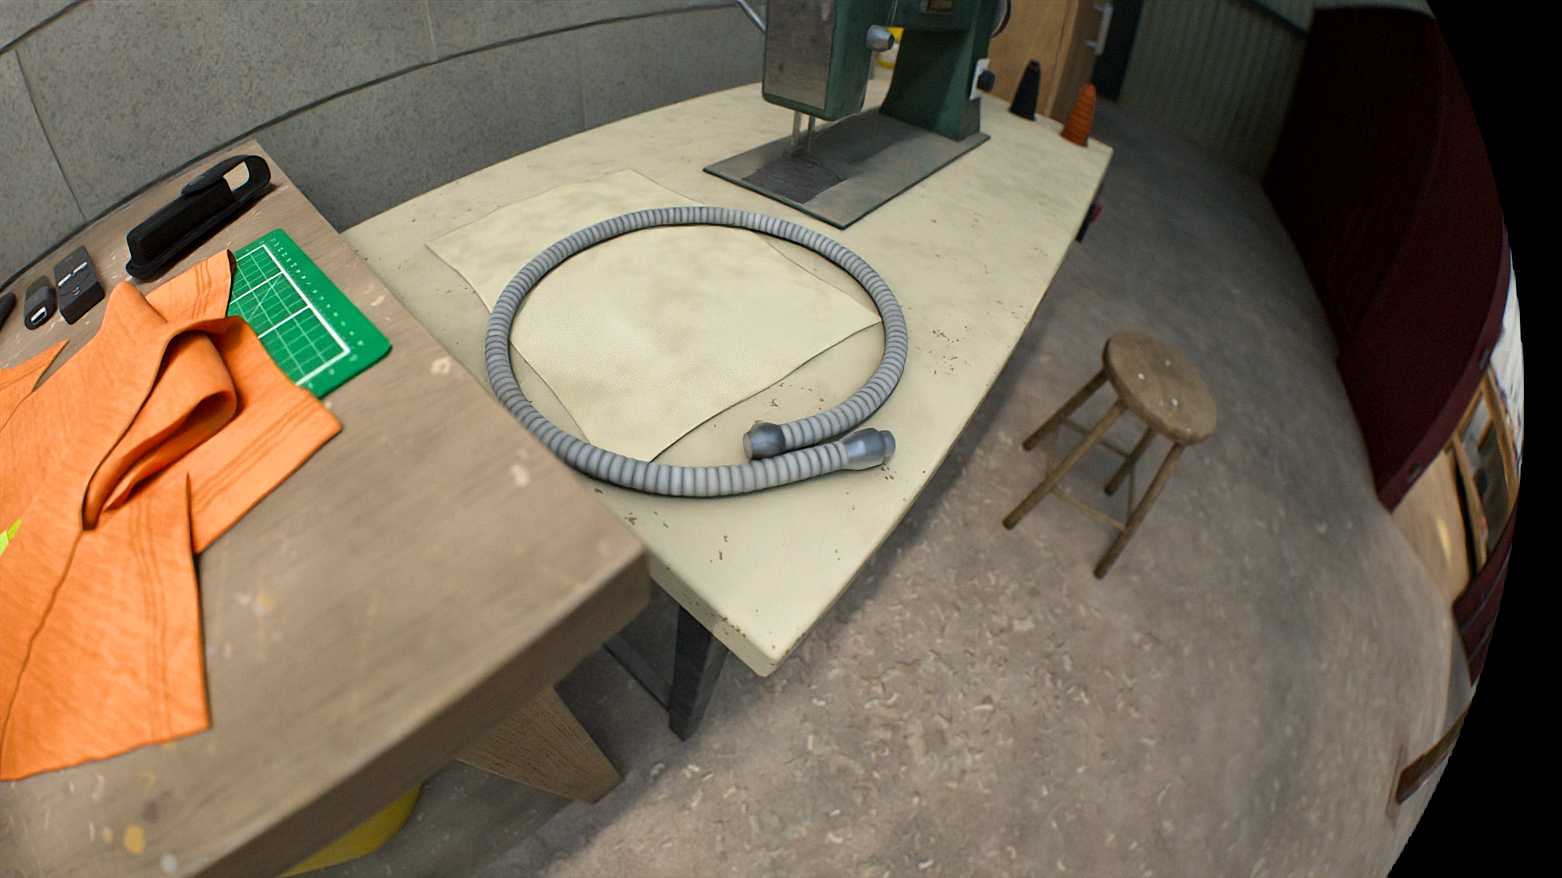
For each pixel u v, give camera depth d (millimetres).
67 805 76
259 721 108
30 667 100
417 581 138
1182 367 790
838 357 365
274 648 122
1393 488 751
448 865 541
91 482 136
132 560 128
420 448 170
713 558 269
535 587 137
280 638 125
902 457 305
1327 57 1564
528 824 587
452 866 540
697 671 499
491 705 135
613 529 148
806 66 435
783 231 463
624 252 461
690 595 268
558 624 134
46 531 125
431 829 574
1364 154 1173
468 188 576
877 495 289
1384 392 916
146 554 130
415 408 182
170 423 152
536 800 611
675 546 275
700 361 364
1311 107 2078
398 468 165
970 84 619
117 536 129
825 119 460
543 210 523
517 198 548
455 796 610
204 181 288
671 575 273
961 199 541
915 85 666
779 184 537
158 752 96
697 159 601
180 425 158
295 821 97
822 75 429
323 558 142
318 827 106
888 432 295
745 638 244
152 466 150
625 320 395
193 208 284
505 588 137
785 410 335
